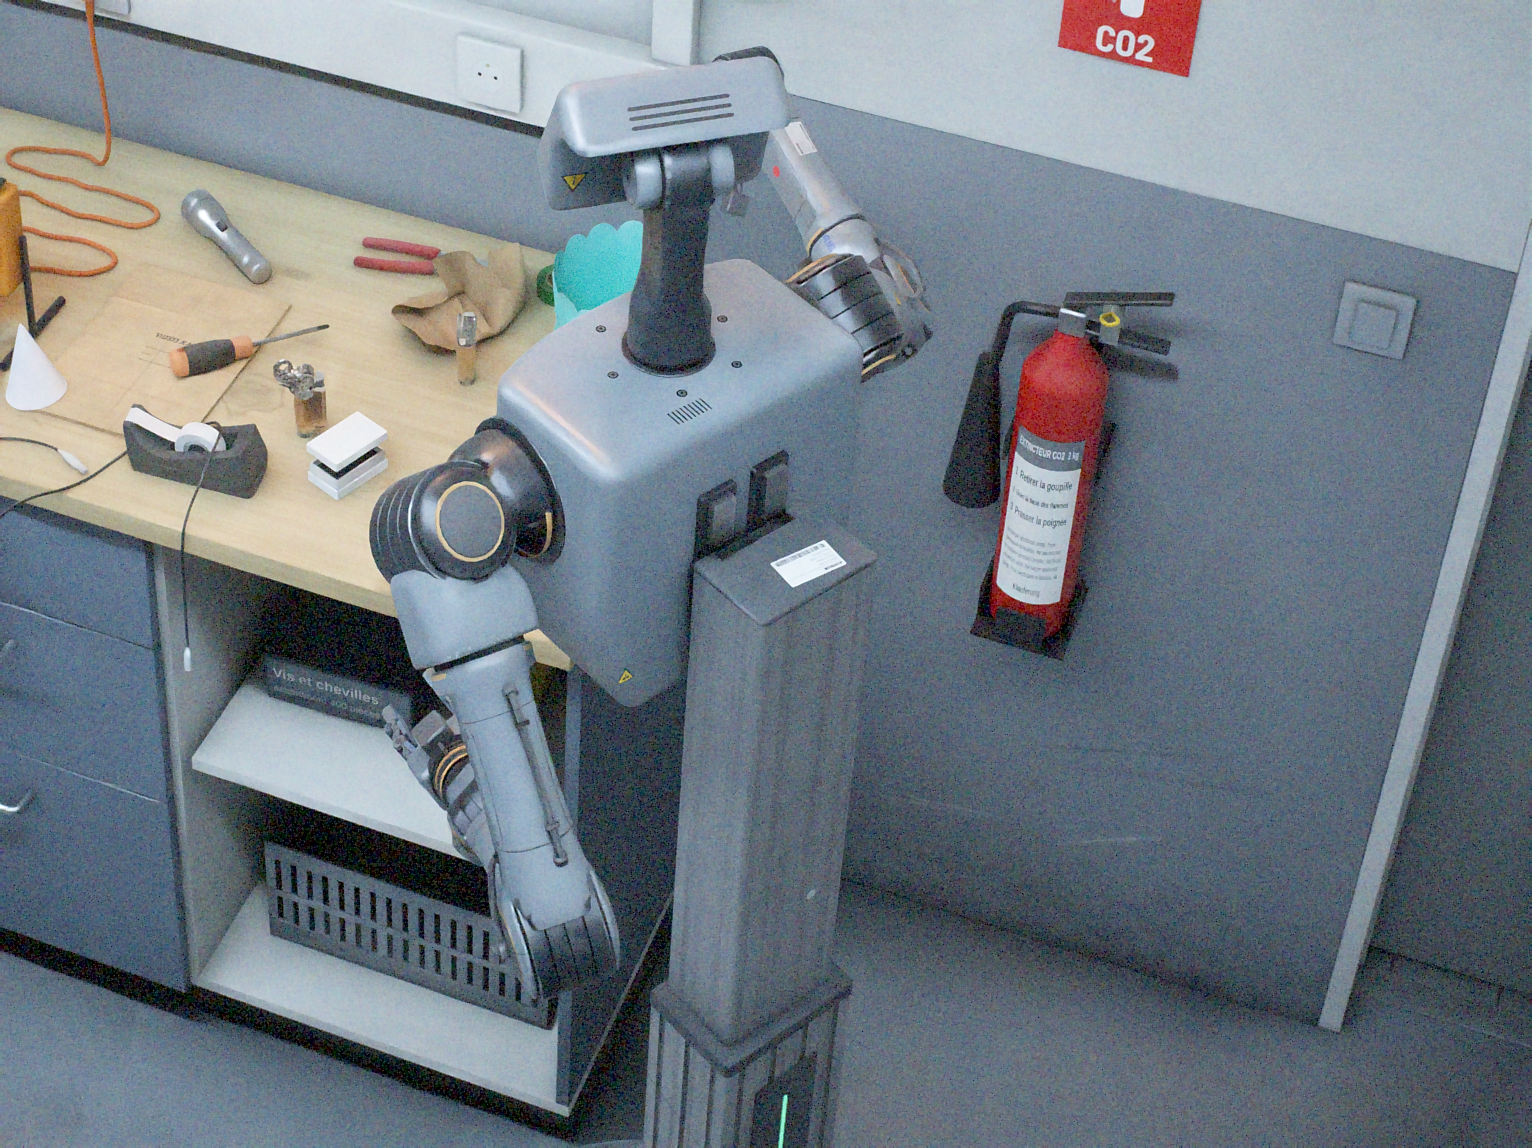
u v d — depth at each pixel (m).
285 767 3.461
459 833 2.624
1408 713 3.486
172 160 3.725
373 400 3.355
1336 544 3.387
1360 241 3.152
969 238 3.346
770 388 2.356
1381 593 3.401
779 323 2.421
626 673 2.400
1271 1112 3.719
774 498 2.398
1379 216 3.128
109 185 3.677
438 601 2.289
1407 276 3.154
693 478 2.329
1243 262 3.224
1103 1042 3.802
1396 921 3.890
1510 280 3.108
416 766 2.726
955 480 3.421
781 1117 2.712
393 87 3.495
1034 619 3.451
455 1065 3.593
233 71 3.629
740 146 2.347
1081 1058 3.780
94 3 3.587
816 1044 2.692
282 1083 3.710
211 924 3.689
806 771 2.464
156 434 3.230
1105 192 3.242
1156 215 3.233
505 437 2.349
